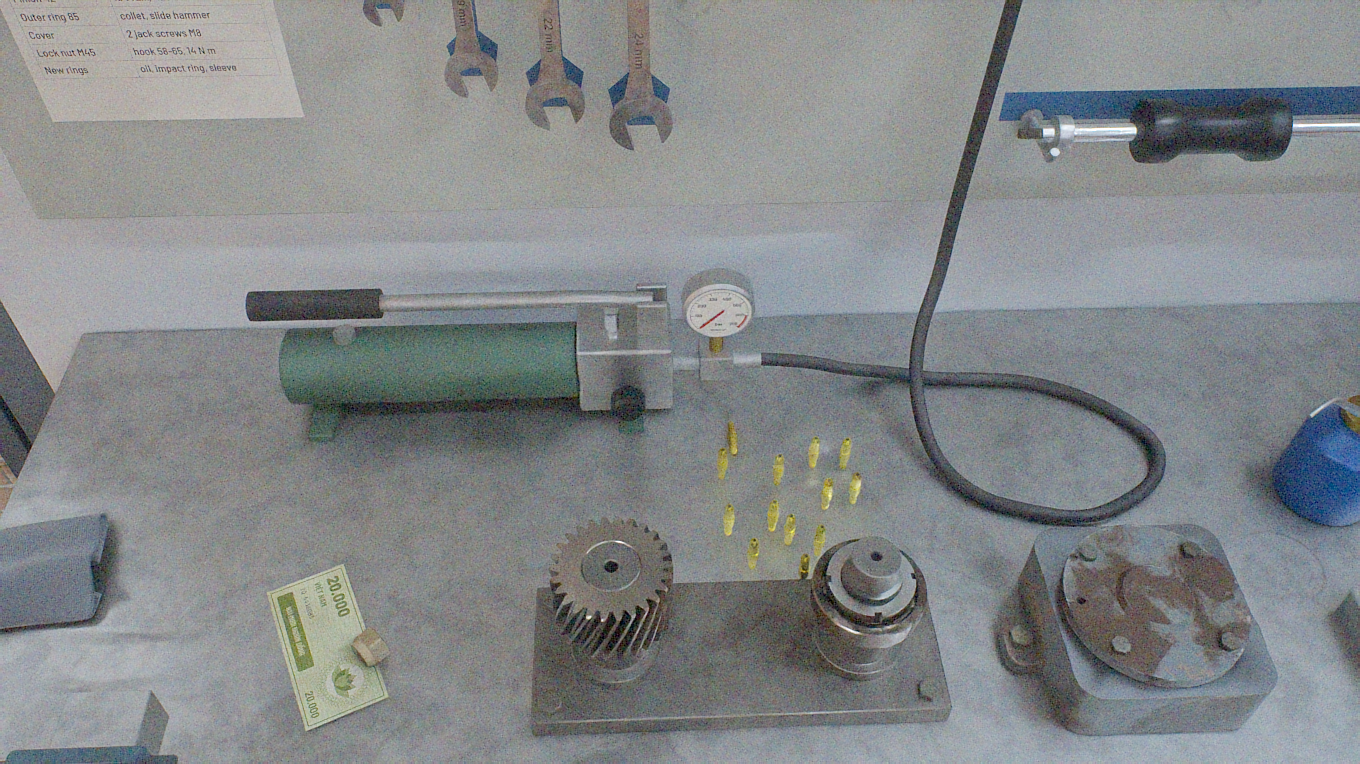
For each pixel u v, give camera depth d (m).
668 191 1.038
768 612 0.915
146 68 0.924
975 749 0.860
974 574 0.967
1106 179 1.049
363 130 0.977
